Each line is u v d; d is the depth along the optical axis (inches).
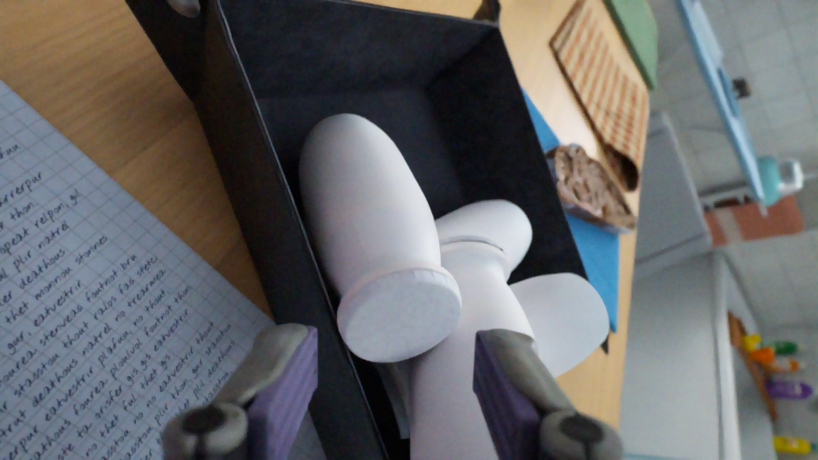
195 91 6.59
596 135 19.78
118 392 5.42
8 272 4.97
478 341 4.12
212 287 6.50
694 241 41.41
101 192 5.79
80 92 5.92
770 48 72.07
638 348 94.62
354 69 8.59
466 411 4.83
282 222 5.46
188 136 6.81
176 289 6.15
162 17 5.54
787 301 102.52
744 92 67.42
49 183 5.42
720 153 86.18
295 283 5.67
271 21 6.18
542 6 18.87
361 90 9.57
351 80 8.92
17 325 4.92
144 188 6.20
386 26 7.82
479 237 6.60
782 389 91.99
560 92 18.02
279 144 7.80
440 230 8.28
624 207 18.54
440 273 4.90
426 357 5.49
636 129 21.50
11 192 5.15
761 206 73.38
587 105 19.38
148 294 5.90
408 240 5.22
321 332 5.51
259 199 5.85
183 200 6.53
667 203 41.01
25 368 4.89
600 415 14.01
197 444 2.49
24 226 5.16
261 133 5.13
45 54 5.74
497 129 10.71
